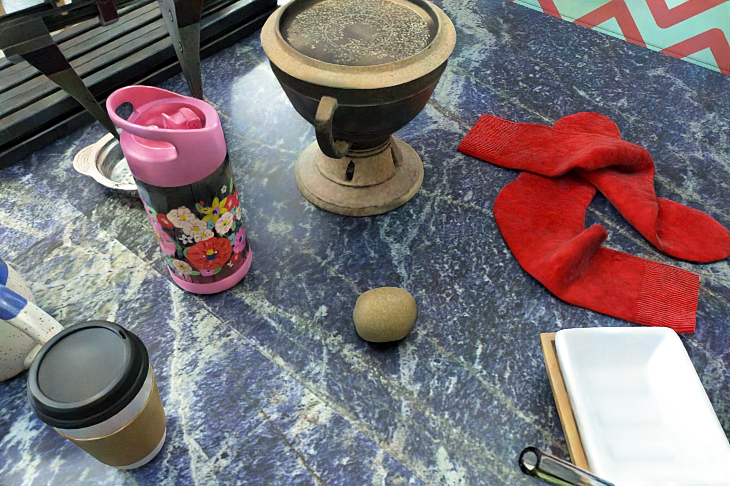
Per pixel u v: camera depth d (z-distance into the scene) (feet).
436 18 1.617
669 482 1.157
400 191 1.876
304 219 1.841
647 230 1.738
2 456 1.357
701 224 1.779
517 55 2.450
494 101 2.243
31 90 2.060
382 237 1.791
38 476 1.327
